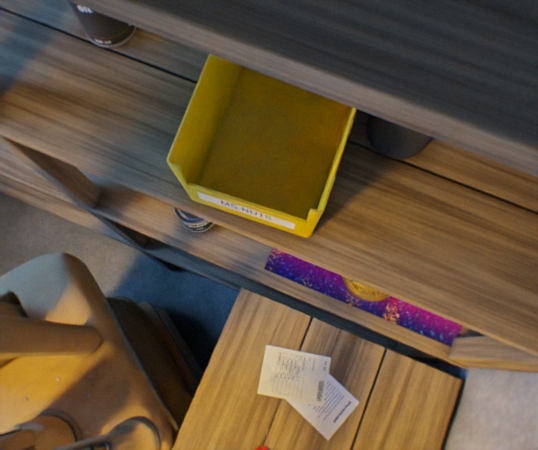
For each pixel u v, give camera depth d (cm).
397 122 21.7
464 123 19.9
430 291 56.0
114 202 100.6
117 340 96.1
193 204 58.7
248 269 97.1
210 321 177.5
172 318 177.9
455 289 56.0
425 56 20.5
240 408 92.1
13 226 186.5
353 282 93.7
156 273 181.8
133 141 60.7
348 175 59.3
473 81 20.3
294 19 21.0
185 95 62.0
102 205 100.5
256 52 21.0
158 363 139.1
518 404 72.9
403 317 94.6
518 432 70.0
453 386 92.6
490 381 84.5
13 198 189.1
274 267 97.1
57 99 62.1
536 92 20.1
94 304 96.2
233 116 60.8
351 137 60.5
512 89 20.2
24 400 90.3
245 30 20.9
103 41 62.5
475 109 20.0
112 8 22.5
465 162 59.6
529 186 58.8
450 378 92.9
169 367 146.7
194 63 63.1
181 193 59.0
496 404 79.3
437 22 20.9
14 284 95.8
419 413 91.6
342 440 90.7
